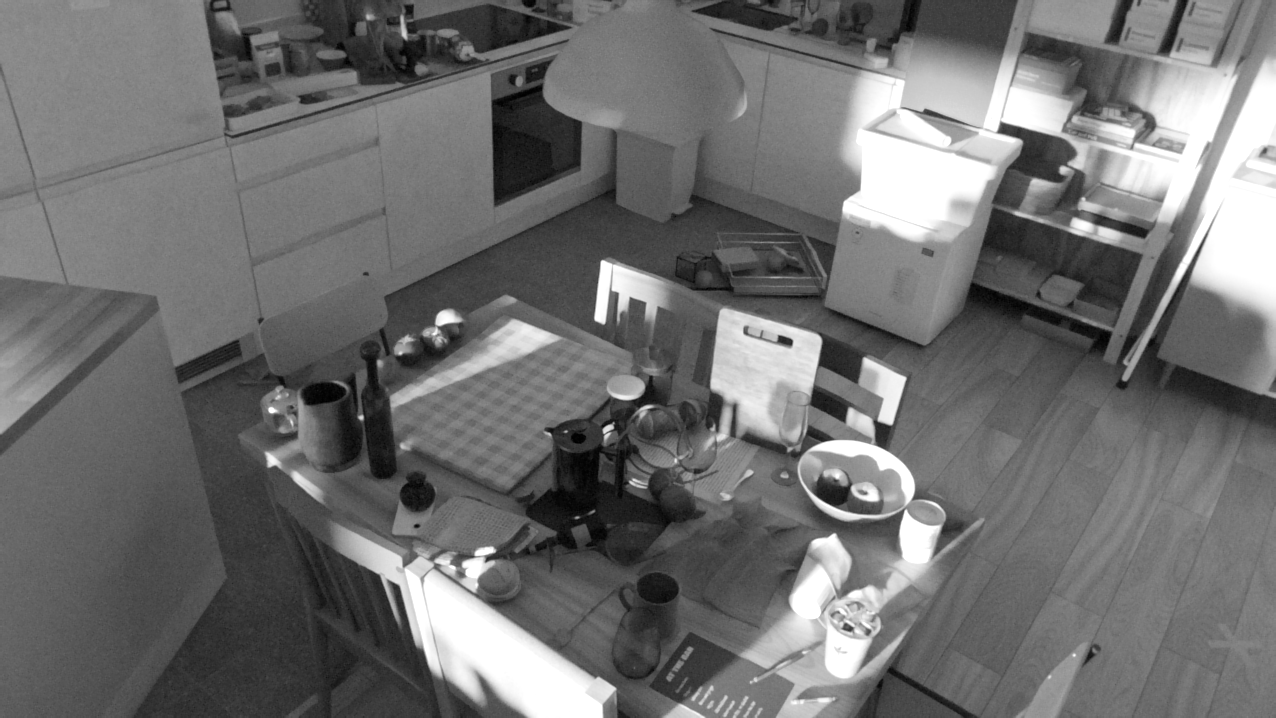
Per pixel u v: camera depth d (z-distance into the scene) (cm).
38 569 199.7
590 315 412.5
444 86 385.5
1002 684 266.7
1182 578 305.1
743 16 503.5
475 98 401.6
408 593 176.3
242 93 349.1
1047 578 301.3
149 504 236.5
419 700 204.2
